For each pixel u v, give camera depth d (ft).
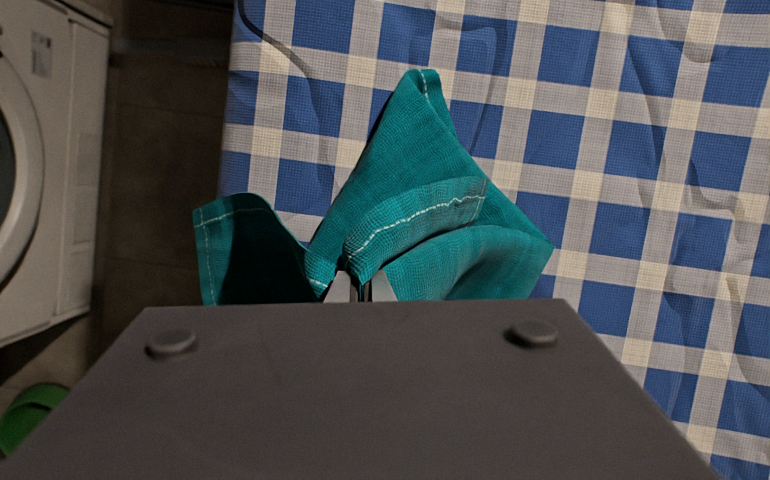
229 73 0.805
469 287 0.746
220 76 3.658
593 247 0.794
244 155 0.794
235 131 0.796
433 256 0.572
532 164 0.785
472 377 0.205
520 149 0.783
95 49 3.487
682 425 0.818
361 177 0.744
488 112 0.779
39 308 3.296
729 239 0.782
